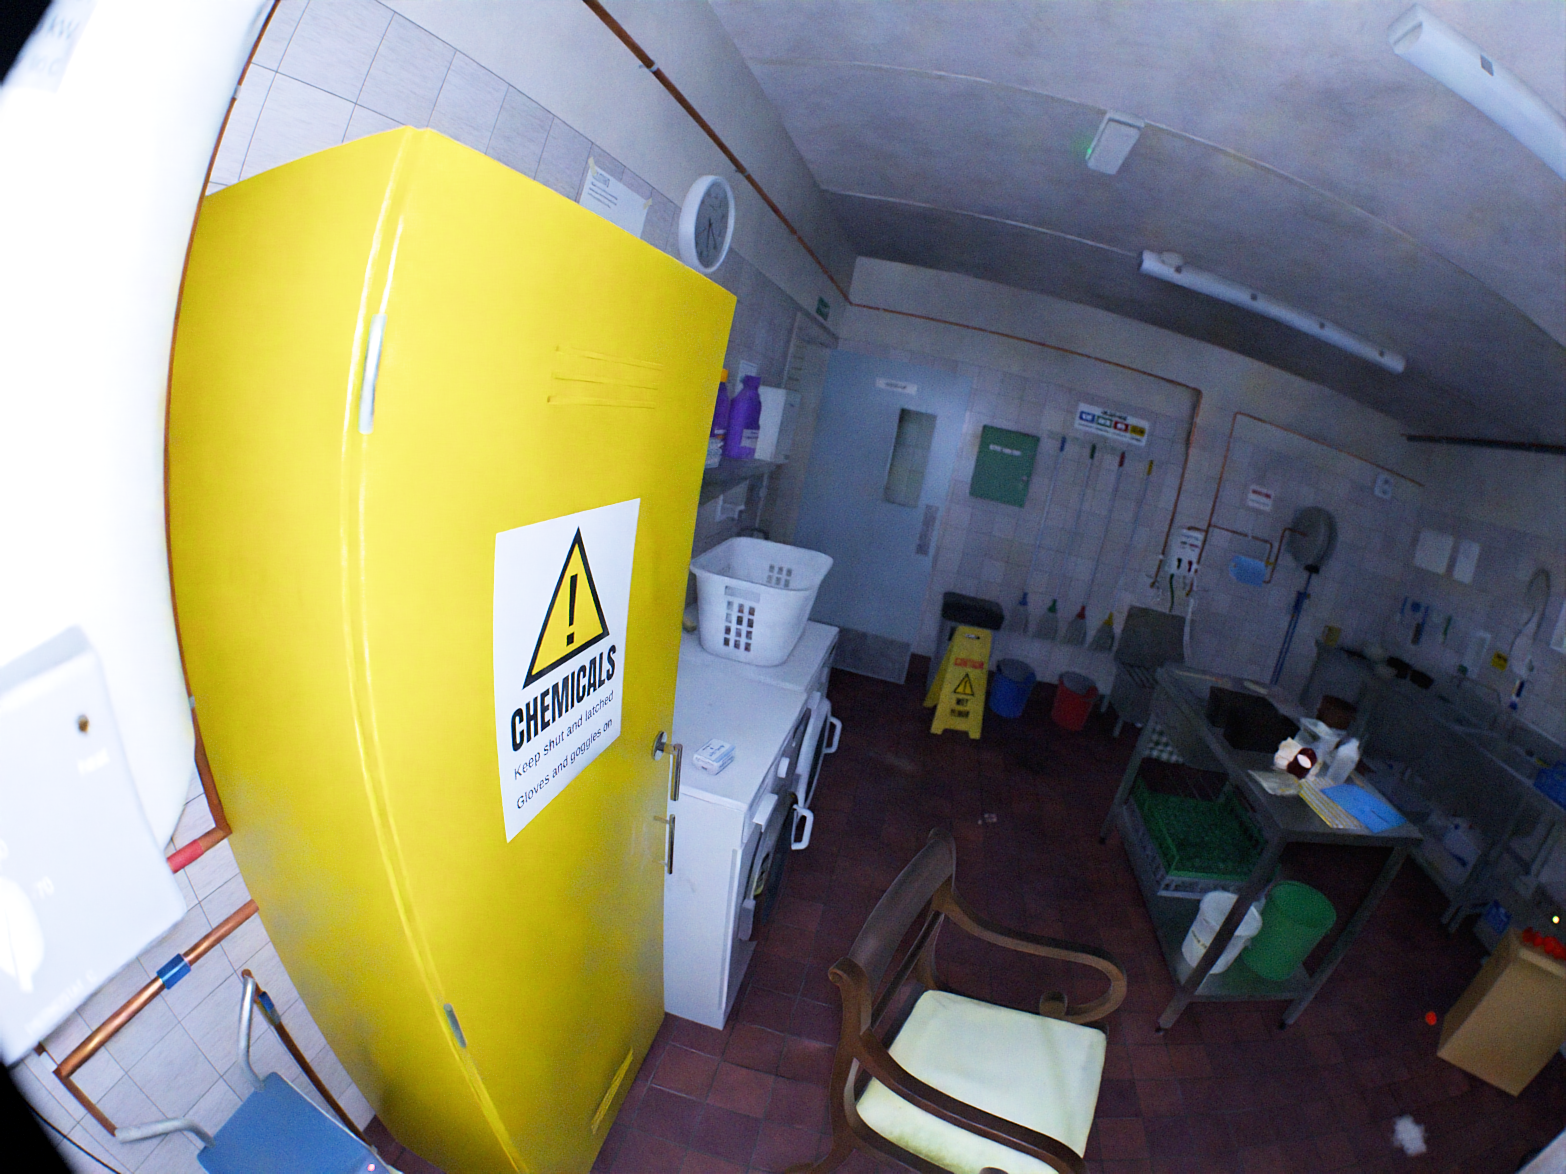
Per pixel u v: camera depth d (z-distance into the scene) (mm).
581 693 736
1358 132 1013
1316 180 1336
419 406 369
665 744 1048
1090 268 2980
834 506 3984
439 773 462
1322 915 1646
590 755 787
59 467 98
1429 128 837
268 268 299
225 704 404
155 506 204
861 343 3966
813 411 3920
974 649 3613
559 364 539
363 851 408
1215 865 2095
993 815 2824
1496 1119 864
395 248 294
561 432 577
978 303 3841
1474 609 3008
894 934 963
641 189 1264
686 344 814
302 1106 386
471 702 505
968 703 3604
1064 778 3321
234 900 470
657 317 709
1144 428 3903
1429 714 2651
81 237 72
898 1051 1056
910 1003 1219
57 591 103
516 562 548
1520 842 2101
